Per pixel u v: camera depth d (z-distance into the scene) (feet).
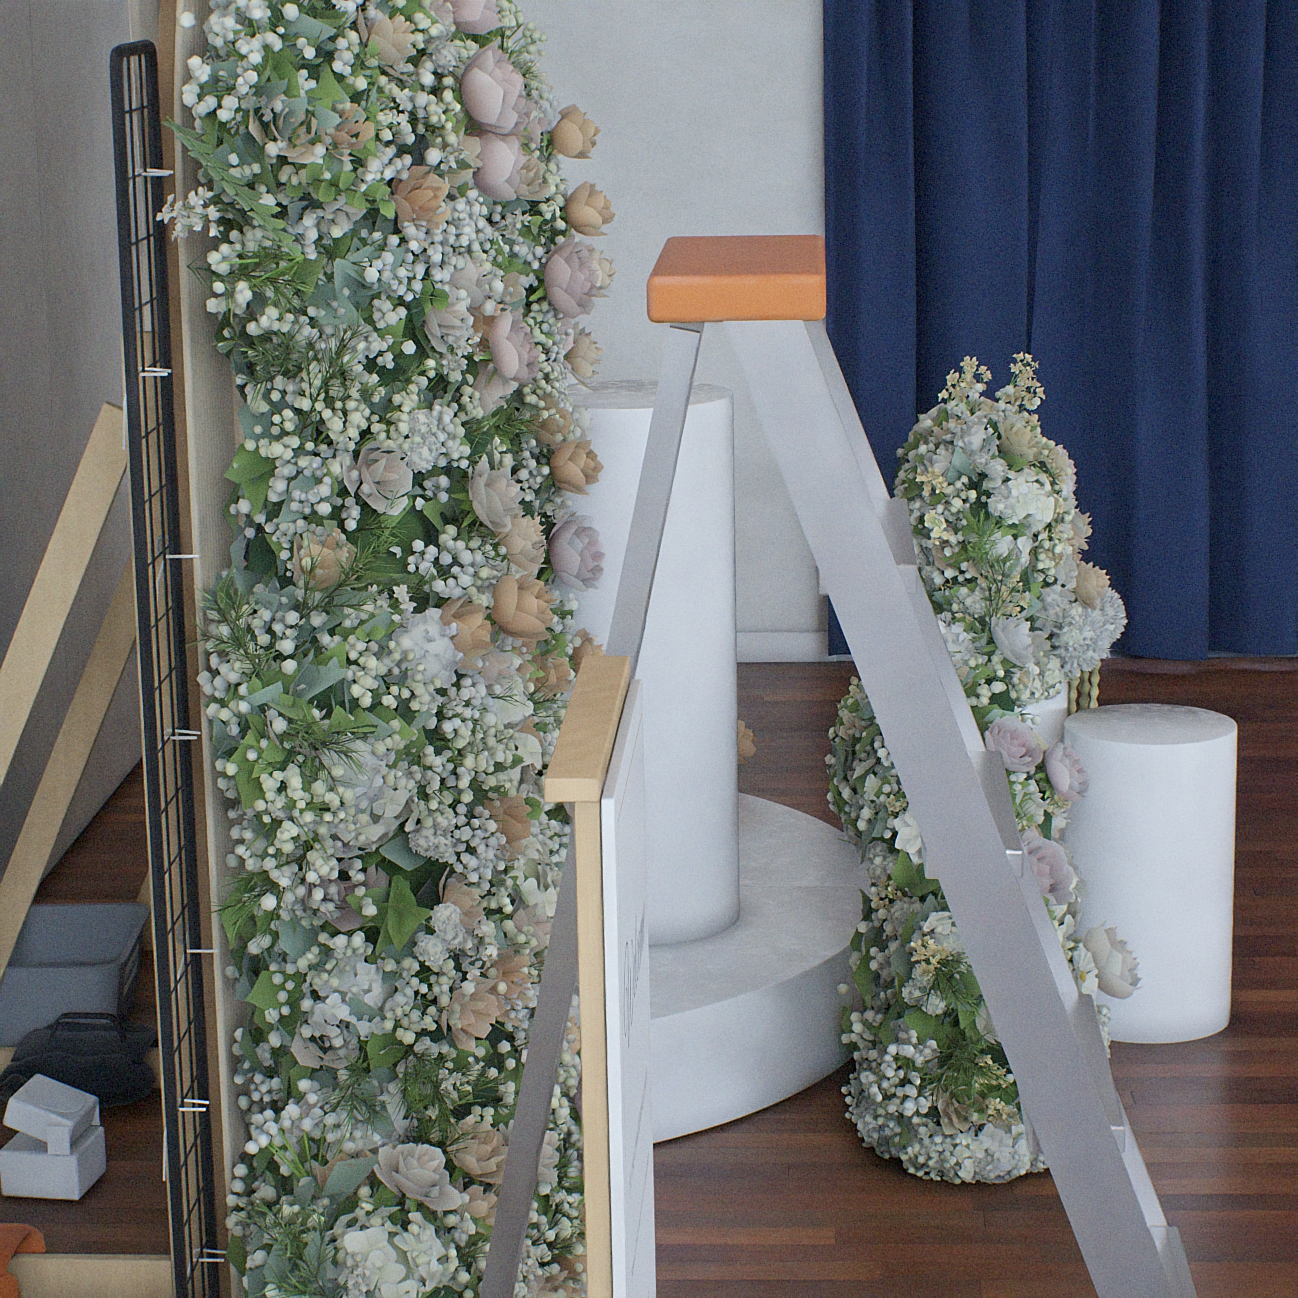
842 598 9.028
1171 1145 15.803
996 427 17.045
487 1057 12.882
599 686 8.584
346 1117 12.130
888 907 15.715
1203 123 24.875
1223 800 17.112
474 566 12.690
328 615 11.892
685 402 9.053
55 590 13.513
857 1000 17.086
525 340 12.740
